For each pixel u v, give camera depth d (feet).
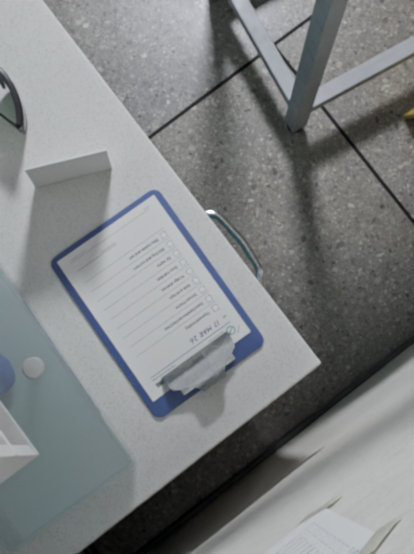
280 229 7.741
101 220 4.742
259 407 4.634
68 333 4.675
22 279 4.706
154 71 7.897
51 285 4.703
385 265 7.707
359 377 7.412
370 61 7.444
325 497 3.164
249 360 4.661
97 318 4.672
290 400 7.577
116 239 4.719
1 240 4.729
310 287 7.685
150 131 7.836
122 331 4.665
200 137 7.831
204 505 7.236
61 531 4.562
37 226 4.738
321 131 7.839
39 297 4.695
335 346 7.629
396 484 2.467
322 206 7.764
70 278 4.693
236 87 7.882
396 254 7.718
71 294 4.688
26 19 4.865
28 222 4.740
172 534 7.022
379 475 2.790
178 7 7.963
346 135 7.837
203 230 4.737
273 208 7.761
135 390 4.642
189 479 7.502
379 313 7.661
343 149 7.821
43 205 4.750
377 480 2.735
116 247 4.714
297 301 7.671
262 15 7.956
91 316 4.675
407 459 2.698
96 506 4.576
